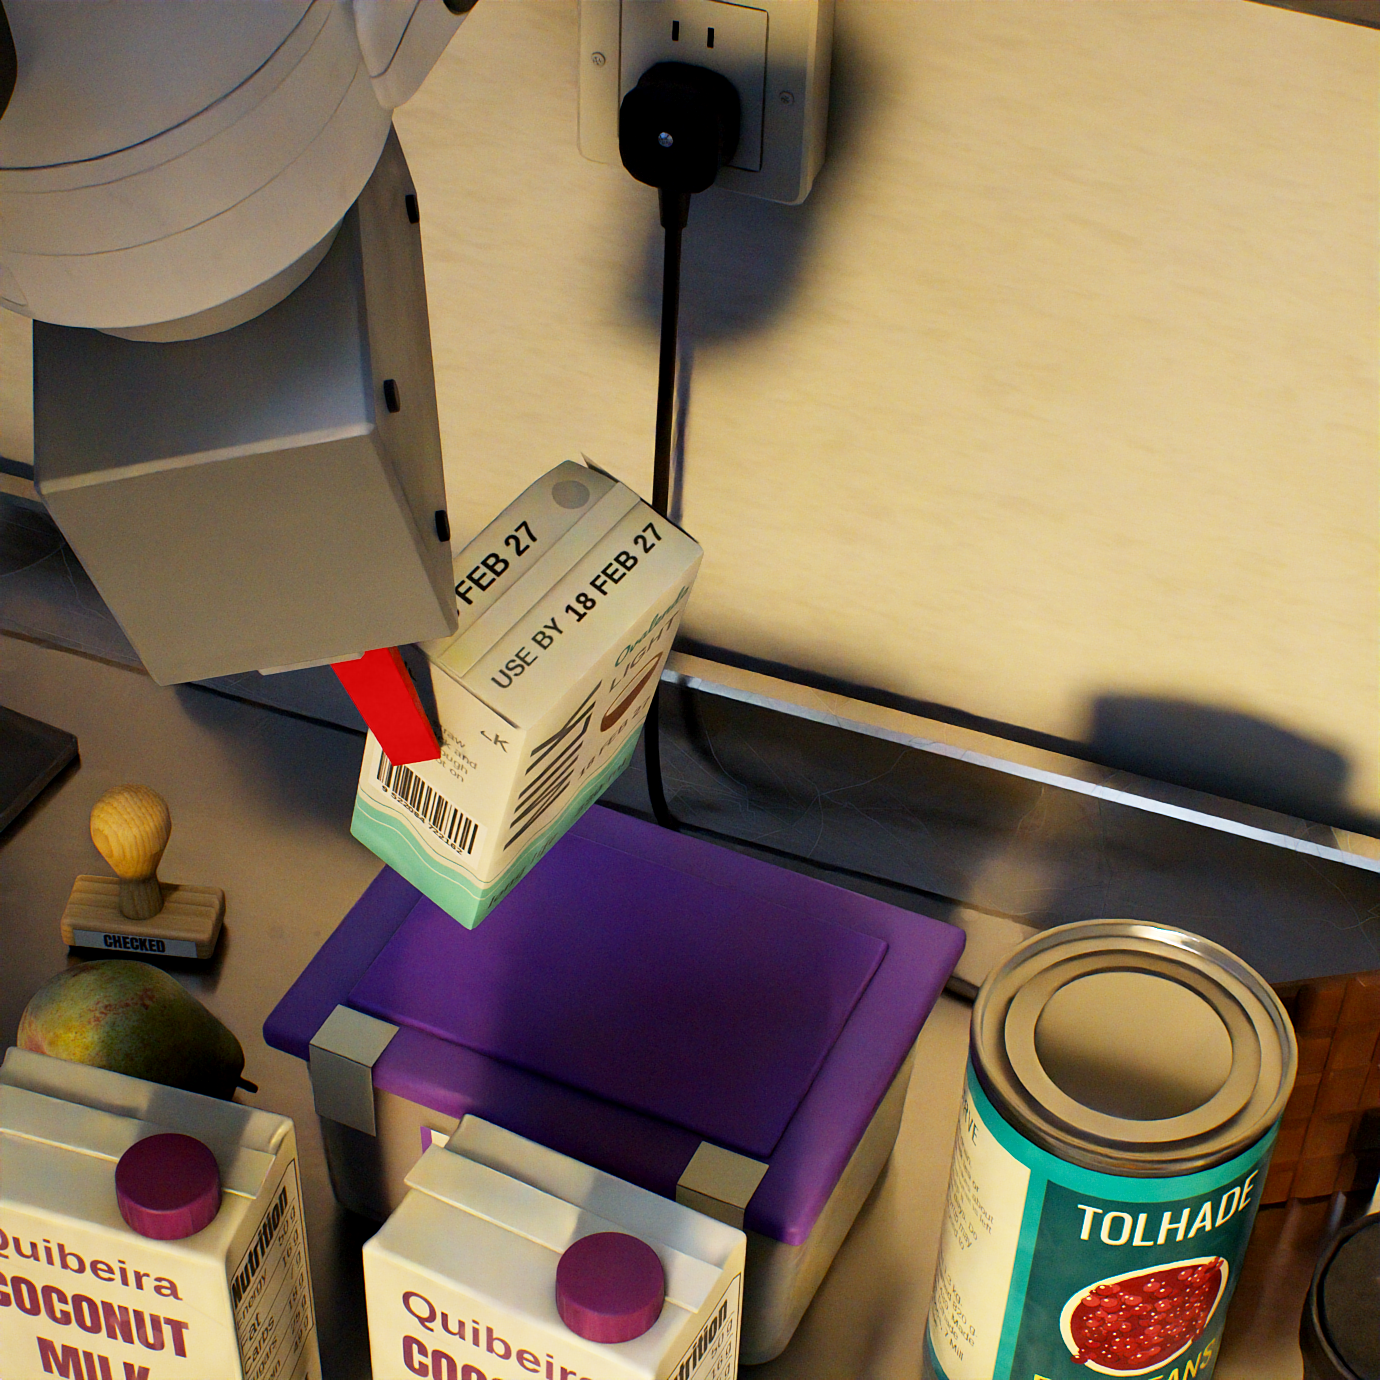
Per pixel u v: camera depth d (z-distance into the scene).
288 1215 0.837
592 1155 0.933
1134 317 1.004
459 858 0.724
